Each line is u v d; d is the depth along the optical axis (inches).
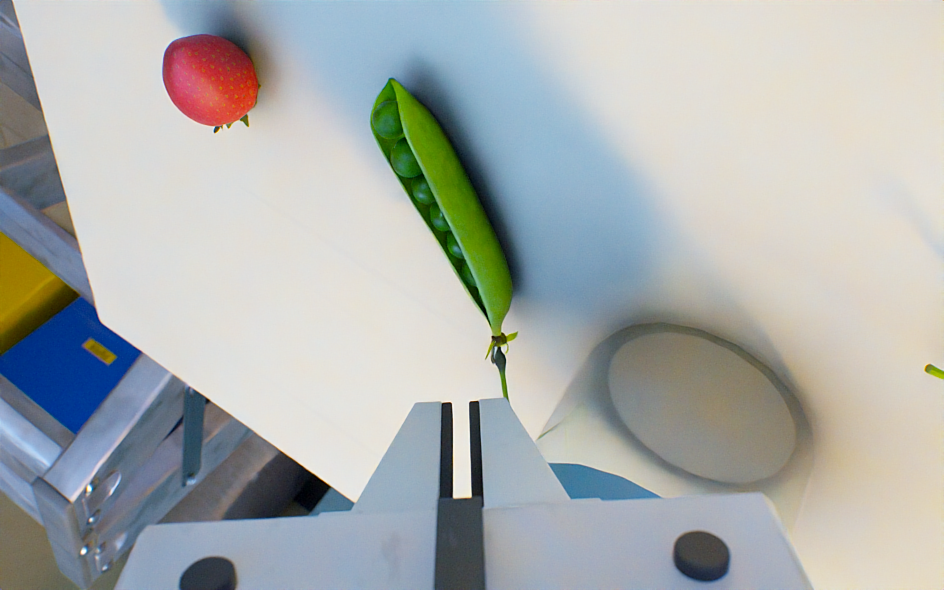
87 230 14.04
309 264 11.09
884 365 7.27
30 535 83.47
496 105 7.78
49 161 40.97
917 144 5.97
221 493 76.37
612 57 6.83
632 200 7.62
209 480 76.49
